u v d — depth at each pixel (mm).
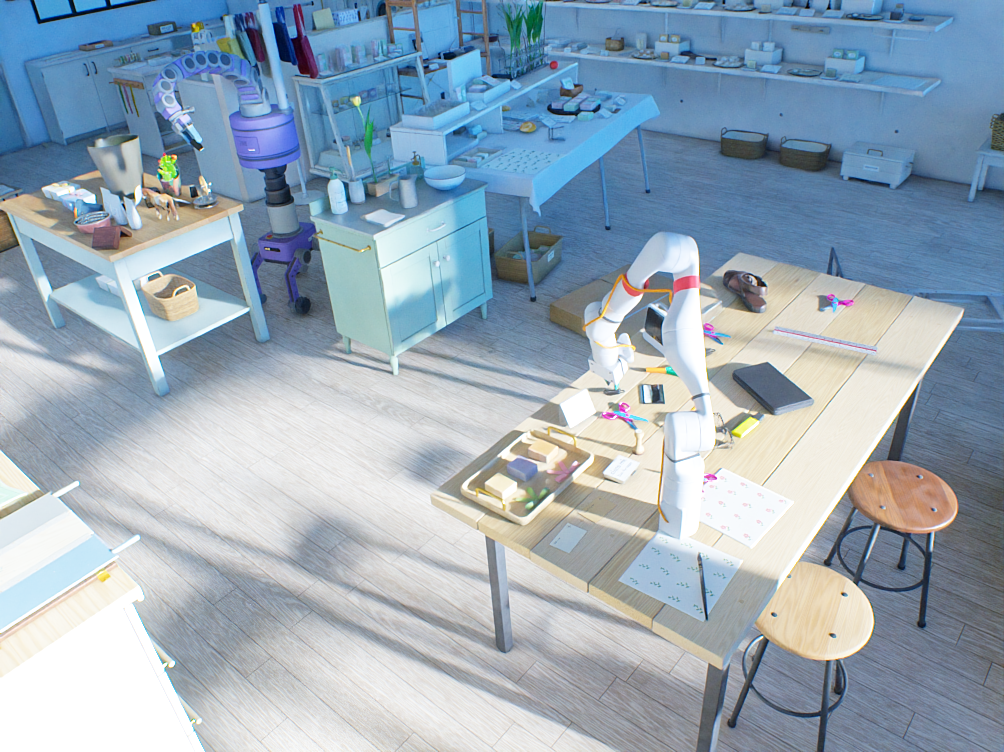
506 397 3736
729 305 2831
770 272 3016
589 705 2358
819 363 2475
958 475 3069
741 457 2125
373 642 2608
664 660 2470
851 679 2361
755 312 2761
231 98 5835
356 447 3496
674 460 1764
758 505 1967
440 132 4297
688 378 1775
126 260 3605
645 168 5705
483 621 2649
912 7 5288
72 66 8006
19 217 4117
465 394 3781
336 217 3702
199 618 2742
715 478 2060
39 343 4536
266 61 5686
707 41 6367
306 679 2504
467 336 4239
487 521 1990
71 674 1664
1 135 8129
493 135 4837
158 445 3613
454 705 2391
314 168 6481
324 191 6344
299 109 6315
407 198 3711
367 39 6597
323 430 3620
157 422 3769
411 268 3764
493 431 3523
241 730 2365
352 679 2493
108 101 8400
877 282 4433
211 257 5392
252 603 2784
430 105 4582
